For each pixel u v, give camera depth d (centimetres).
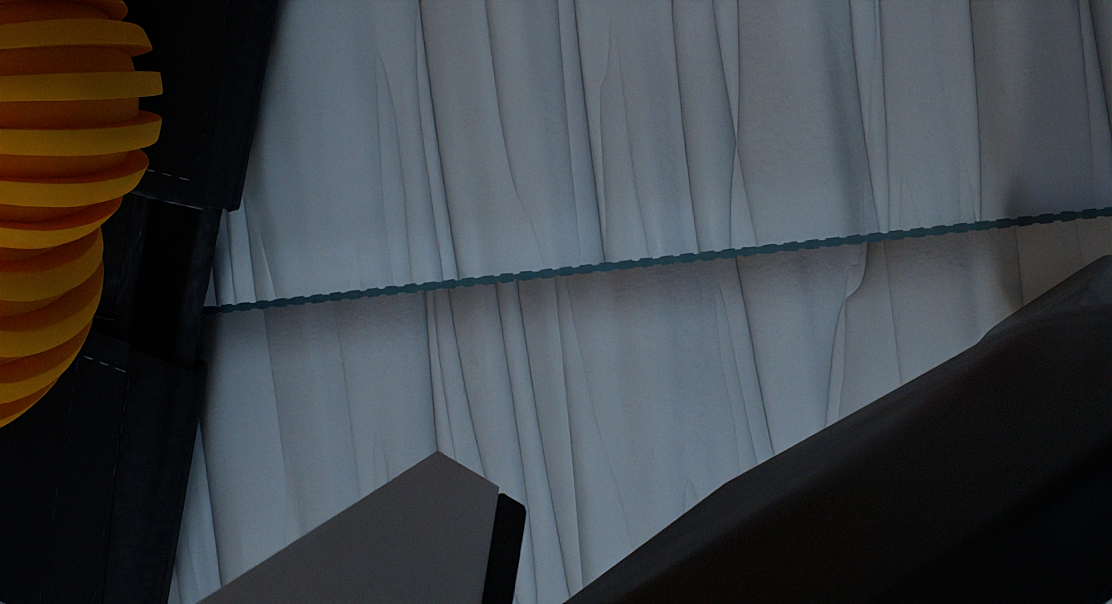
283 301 35.5
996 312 32.2
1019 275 32.0
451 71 34.2
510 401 34.4
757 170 33.0
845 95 32.5
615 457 34.0
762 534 10.2
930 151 32.3
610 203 33.7
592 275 33.9
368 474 35.1
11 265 27.6
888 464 10.2
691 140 33.2
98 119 28.0
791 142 32.8
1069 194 31.7
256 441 35.6
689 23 33.1
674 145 33.3
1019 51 31.8
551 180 33.9
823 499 10.2
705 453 33.6
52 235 27.6
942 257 32.3
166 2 33.0
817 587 9.6
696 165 33.3
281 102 35.0
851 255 32.7
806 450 11.6
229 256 35.5
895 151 32.4
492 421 34.5
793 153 32.8
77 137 26.9
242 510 35.8
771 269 33.1
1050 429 9.9
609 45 33.5
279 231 35.2
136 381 33.9
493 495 12.0
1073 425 9.9
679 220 33.4
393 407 34.9
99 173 28.5
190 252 34.3
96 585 34.3
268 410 35.5
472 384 34.5
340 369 35.1
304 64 34.9
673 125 33.3
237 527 35.9
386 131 34.6
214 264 35.6
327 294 35.1
